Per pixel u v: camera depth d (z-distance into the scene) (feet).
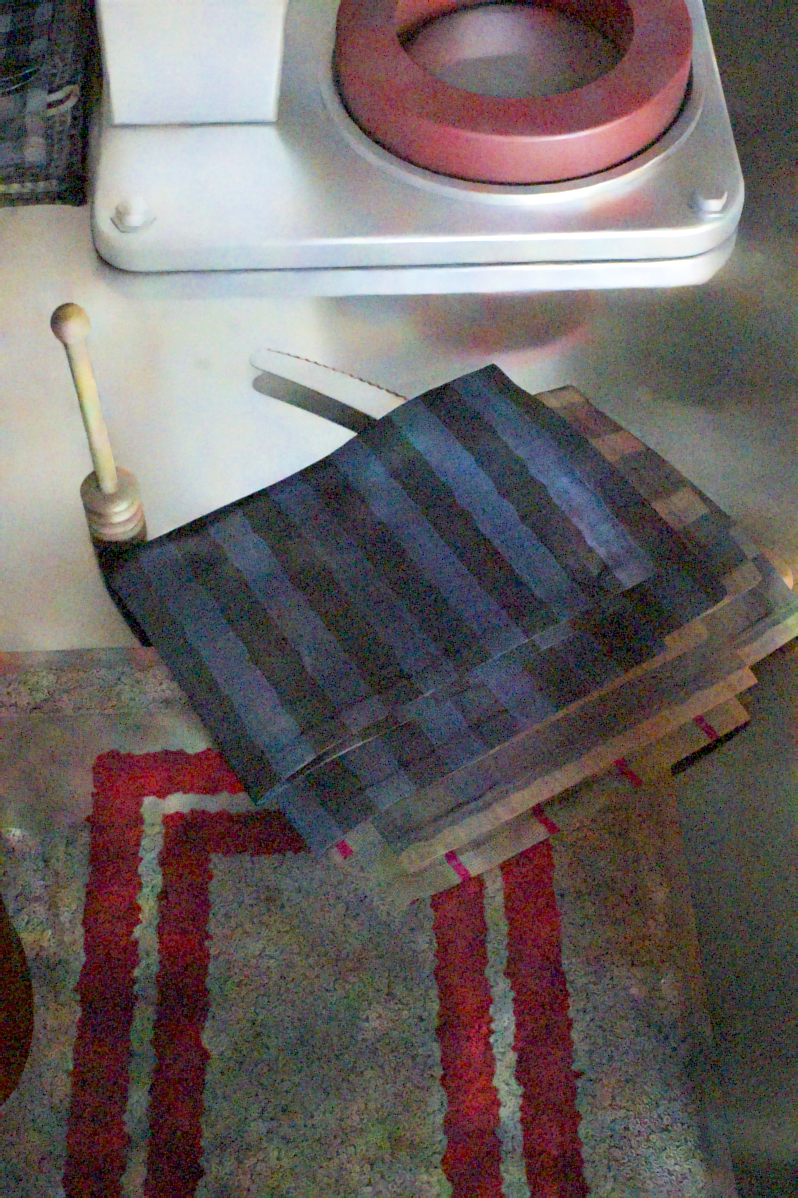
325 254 2.270
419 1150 1.596
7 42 2.484
